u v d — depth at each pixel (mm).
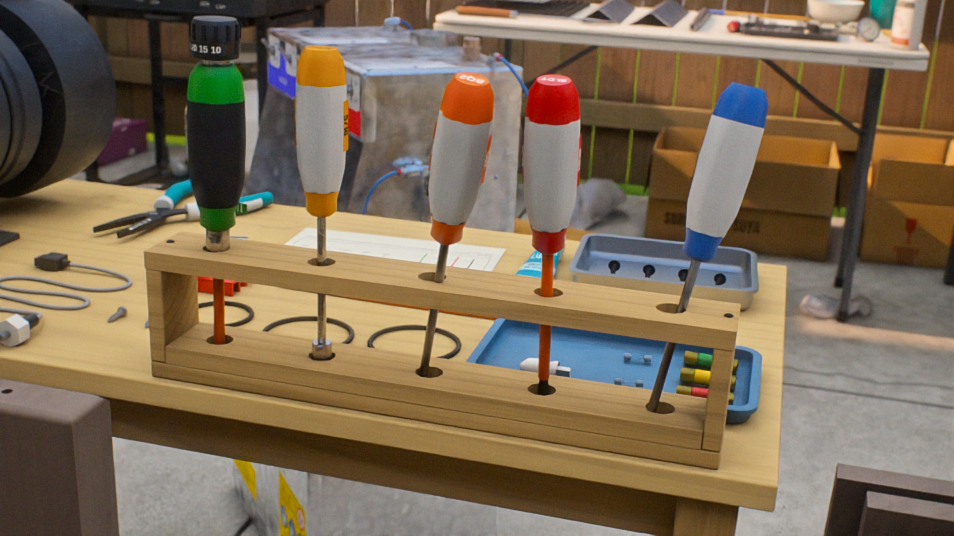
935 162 3721
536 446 688
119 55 4538
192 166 706
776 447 698
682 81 3970
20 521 635
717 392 651
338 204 1719
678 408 690
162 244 742
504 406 692
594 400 696
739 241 3546
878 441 2339
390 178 1496
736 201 650
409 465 786
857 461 2251
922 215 3426
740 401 754
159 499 2002
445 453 706
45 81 1029
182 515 1956
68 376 768
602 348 831
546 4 3110
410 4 4148
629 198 4109
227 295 907
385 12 4184
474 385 709
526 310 668
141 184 3487
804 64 3842
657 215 3586
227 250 735
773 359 832
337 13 4234
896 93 3790
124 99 4594
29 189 1074
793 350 2791
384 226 1110
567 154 623
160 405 755
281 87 1771
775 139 3796
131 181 3517
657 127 4004
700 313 662
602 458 678
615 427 676
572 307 663
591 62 4035
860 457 2268
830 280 3319
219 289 745
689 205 658
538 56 4080
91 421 621
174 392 748
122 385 758
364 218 1133
